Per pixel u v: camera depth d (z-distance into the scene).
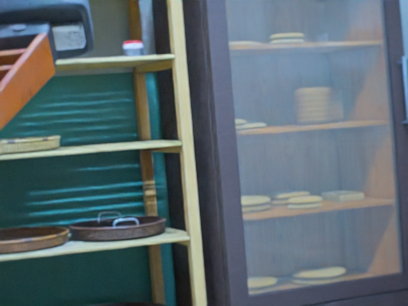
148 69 3.396
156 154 3.593
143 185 3.554
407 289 3.365
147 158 3.534
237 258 3.121
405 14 3.960
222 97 3.091
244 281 3.131
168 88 3.440
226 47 3.092
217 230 3.153
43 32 0.351
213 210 3.167
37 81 0.345
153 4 3.500
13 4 0.366
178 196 3.453
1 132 3.389
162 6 3.417
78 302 3.500
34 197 3.436
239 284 3.125
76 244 3.147
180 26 3.137
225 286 3.144
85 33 0.370
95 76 3.505
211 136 3.125
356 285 3.278
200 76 3.159
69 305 3.488
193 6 3.156
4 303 3.404
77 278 3.497
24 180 3.422
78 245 3.116
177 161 3.428
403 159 3.333
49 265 3.460
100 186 3.520
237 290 3.123
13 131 3.404
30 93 0.340
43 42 0.348
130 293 3.569
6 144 2.977
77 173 3.489
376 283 3.306
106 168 3.527
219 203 3.124
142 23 3.563
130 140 3.557
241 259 3.126
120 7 3.532
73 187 3.485
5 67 0.331
